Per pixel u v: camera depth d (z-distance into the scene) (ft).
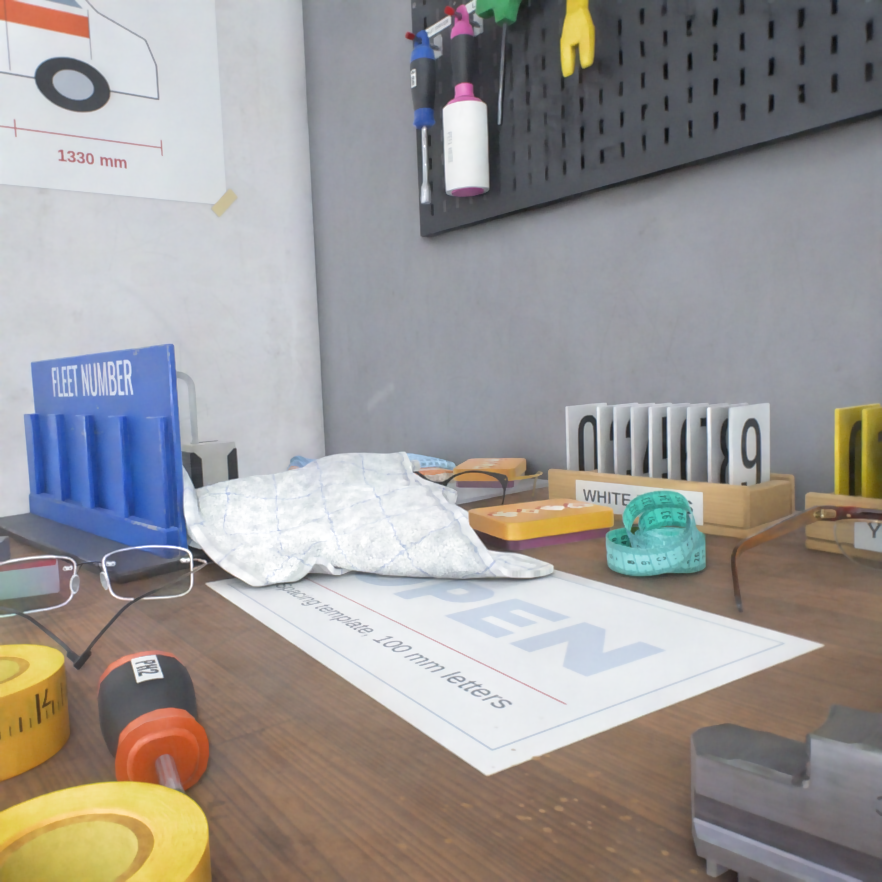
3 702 0.873
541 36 2.769
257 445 4.086
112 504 2.152
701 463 2.021
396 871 0.686
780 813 0.613
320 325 4.273
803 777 0.613
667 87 2.383
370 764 0.876
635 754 0.870
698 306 2.417
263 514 1.867
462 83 2.952
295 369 4.202
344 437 4.169
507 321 3.099
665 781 0.812
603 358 2.730
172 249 3.774
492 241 3.130
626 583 1.543
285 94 4.099
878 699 0.979
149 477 1.953
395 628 1.332
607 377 2.723
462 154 2.927
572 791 0.801
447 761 0.874
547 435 2.976
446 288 3.385
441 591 1.542
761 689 1.024
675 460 2.046
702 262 2.393
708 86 2.275
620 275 2.643
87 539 2.113
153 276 3.725
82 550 1.974
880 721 0.603
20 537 2.242
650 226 2.531
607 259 2.681
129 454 2.029
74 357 2.271
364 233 3.856
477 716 0.980
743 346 2.309
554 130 2.757
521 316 3.034
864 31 1.931
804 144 2.119
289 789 0.831
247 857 0.716
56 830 0.613
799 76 2.066
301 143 4.167
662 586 1.511
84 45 3.494
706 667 1.101
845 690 1.009
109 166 3.580
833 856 0.602
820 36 2.015
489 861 0.694
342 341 4.105
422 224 3.401
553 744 0.899
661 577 1.574
